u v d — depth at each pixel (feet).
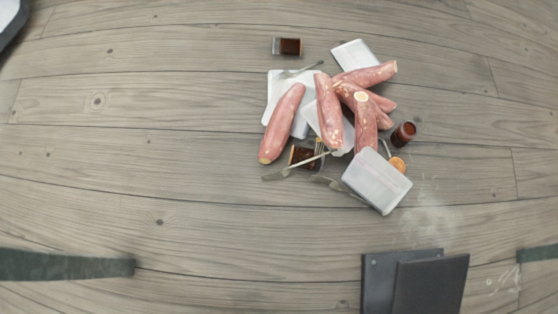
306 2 2.798
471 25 2.856
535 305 1.774
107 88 2.420
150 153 2.231
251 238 2.043
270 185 2.176
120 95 2.397
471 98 2.497
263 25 2.674
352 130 2.230
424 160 2.269
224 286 1.920
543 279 1.862
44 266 0.941
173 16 2.705
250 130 2.316
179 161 2.217
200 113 2.354
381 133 2.334
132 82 2.442
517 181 2.216
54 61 2.530
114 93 2.404
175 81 2.450
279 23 2.687
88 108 2.350
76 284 1.840
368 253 1.953
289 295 1.910
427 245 2.033
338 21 2.724
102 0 2.817
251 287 1.924
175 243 2.010
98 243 1.971
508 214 2.108
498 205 2.138
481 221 2.092
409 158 2.272
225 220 2.081
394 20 2.774
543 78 2.685
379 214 2.117
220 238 2.036
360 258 2.005
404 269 1.520
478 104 2.478
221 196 2.139
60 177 2.129
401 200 2.155
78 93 2.401
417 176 2.222
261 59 2.540
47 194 2.072
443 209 2.131
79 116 2.323
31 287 1.776
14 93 2.401
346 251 2.023
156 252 1.979
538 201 2.145
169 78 2.459
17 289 1.747
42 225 1.977
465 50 2.705
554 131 2.427
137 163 2.200
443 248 1.952
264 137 2.146
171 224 2.055
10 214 1.978
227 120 2.339
